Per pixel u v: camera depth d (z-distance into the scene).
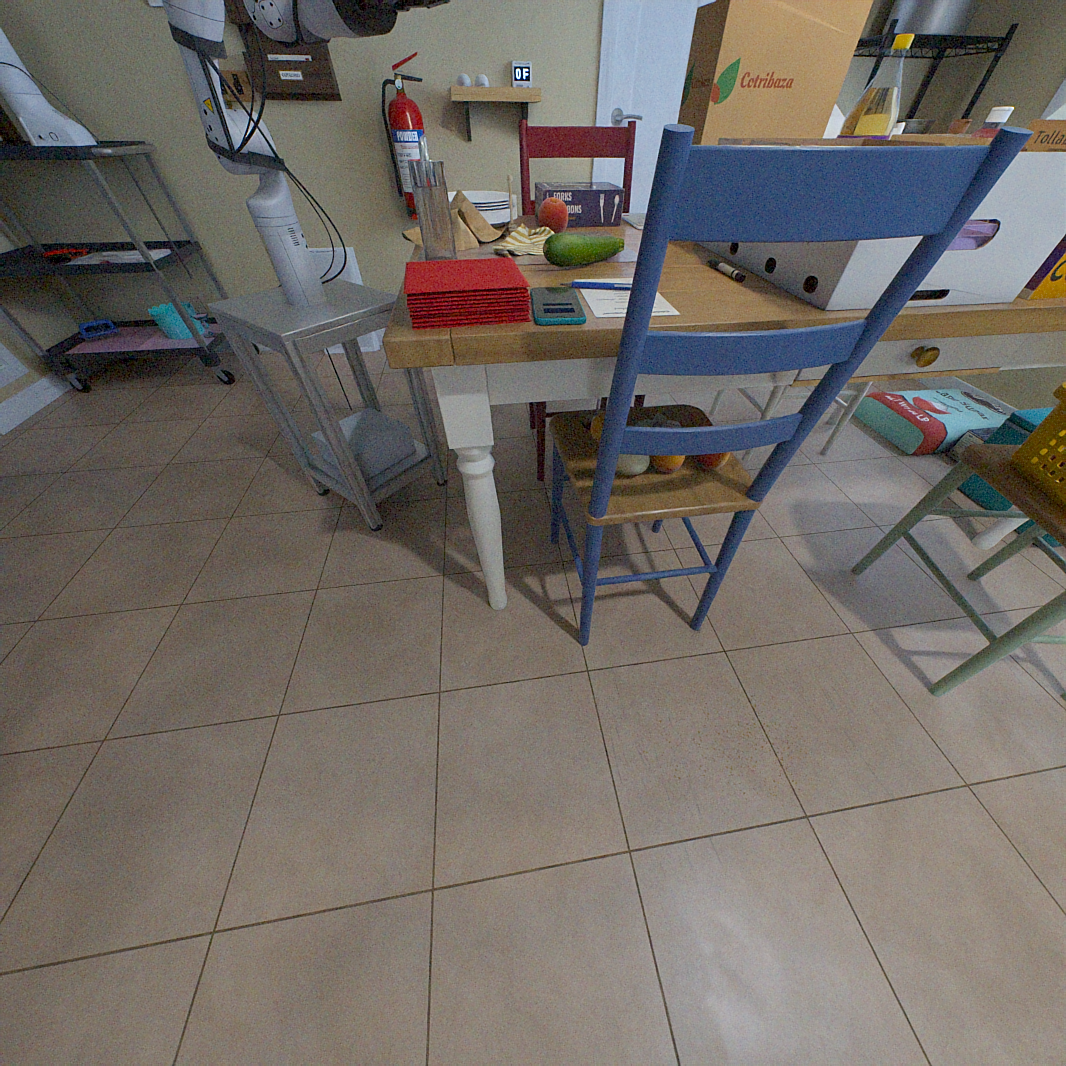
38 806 0.795
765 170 0.334
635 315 0.428
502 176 1.945
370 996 0.626
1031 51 1.578
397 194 1.937
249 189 1.848
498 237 0.931
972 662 0.868
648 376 0.655
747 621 1.099
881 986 0.637
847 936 0.675
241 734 0.890
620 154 1.168
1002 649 0.814
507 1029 0.604
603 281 0.686
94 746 0.872
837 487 1.502
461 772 0.841
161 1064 0.580
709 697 0.953
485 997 0.626
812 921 0.688
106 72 1.550
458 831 0.772
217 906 0.696
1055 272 0.605
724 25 0.766
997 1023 0.611
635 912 0.694
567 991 0.631
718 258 0.810
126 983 0.634
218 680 0.975
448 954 0.658
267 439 1.703
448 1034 0.601
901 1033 0.604
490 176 1.938
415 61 1.643
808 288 0.656
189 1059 0.583
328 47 1.584
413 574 1.205
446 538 1.308
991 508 1.394
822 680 0.984
